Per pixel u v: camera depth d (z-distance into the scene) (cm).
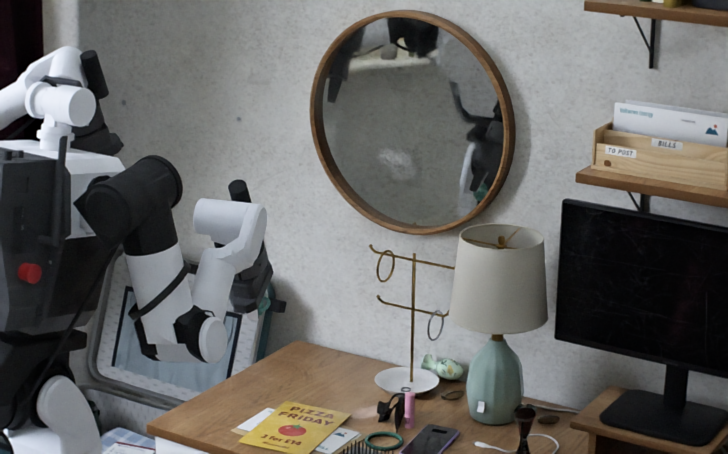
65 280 235.9
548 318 283.2
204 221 254.6
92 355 351.9
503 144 288.0
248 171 328.7
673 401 271.9
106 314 351.8
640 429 263.9
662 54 267.8
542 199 289.8
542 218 290.9
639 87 272.1
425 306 312.0
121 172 228.4
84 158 236.3
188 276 340.2
